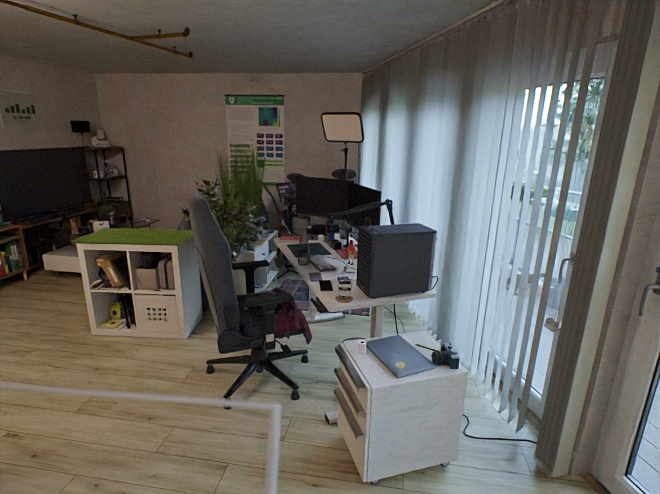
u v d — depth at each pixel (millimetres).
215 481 1891
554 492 1866
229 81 5386
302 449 2090
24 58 4488
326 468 1976
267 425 2256
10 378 2631
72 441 2115
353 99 5199
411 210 3627
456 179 2804
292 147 5497
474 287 2568
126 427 2221
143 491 1832
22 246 4226
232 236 3038
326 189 3115
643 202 1583
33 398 2442
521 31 2095
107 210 4962
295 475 1932
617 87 1504
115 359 2868
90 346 3032
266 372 2748
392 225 2197
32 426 2215
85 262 3017
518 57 2136
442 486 1887
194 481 1889
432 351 1973
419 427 1821
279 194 5212
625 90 1467
